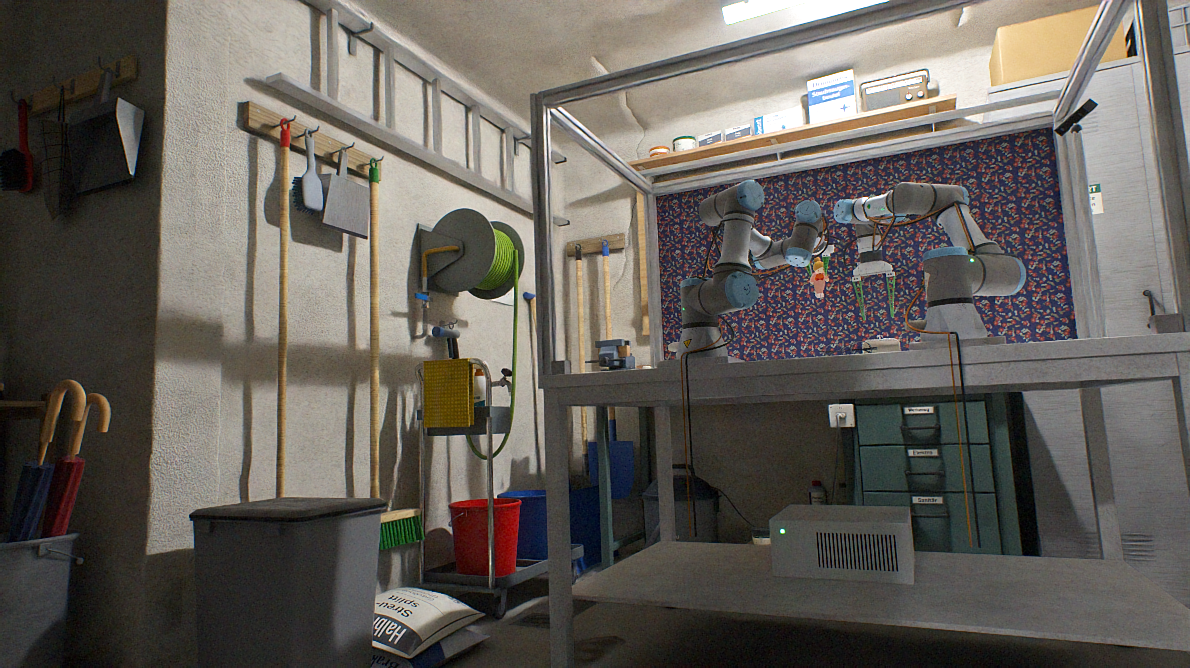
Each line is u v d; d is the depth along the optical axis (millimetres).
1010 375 1424
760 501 3344
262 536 1604
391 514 2395
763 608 1626
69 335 1937
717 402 2536
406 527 2453
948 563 2038
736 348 2582
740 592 1780
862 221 1890
